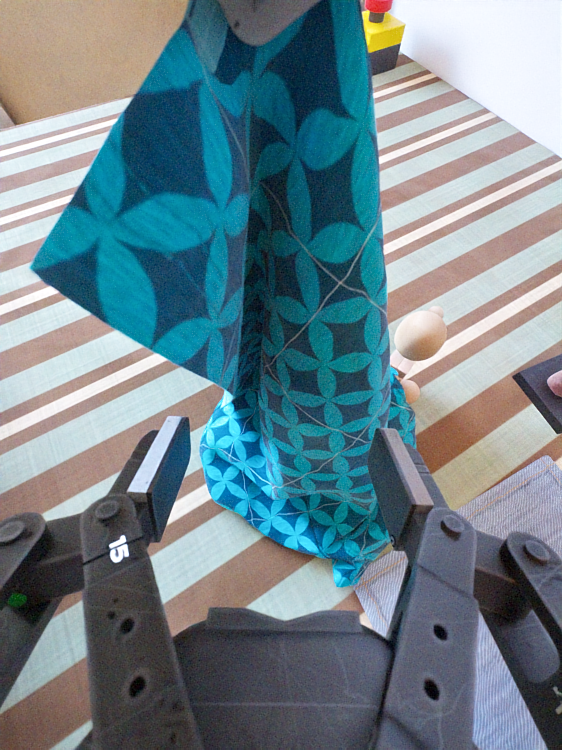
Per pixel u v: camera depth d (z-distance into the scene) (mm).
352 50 57
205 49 51
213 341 75
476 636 58
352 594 225
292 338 119
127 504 81
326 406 139
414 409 284
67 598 223
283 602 223
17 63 1021
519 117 459
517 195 406
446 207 396
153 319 56
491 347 312
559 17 382
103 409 281
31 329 316
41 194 399
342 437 155
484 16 442
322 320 105
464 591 69
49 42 1021
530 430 277
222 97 56
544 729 67
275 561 233
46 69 1062
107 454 265
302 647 59
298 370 128
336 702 53
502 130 466
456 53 491
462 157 439
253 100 66
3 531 71
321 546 224
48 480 256
